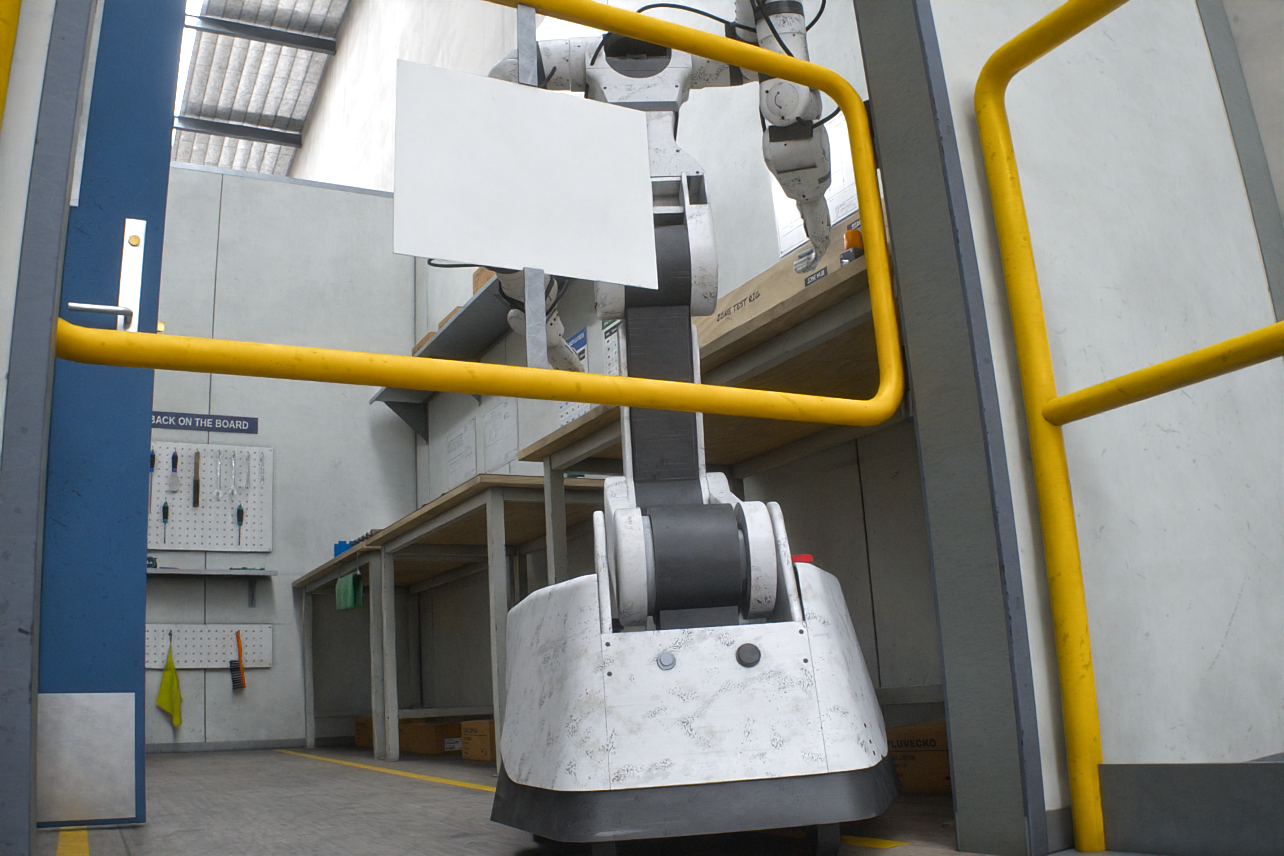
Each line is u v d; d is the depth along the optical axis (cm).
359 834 176.9
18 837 68.6
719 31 337.0
